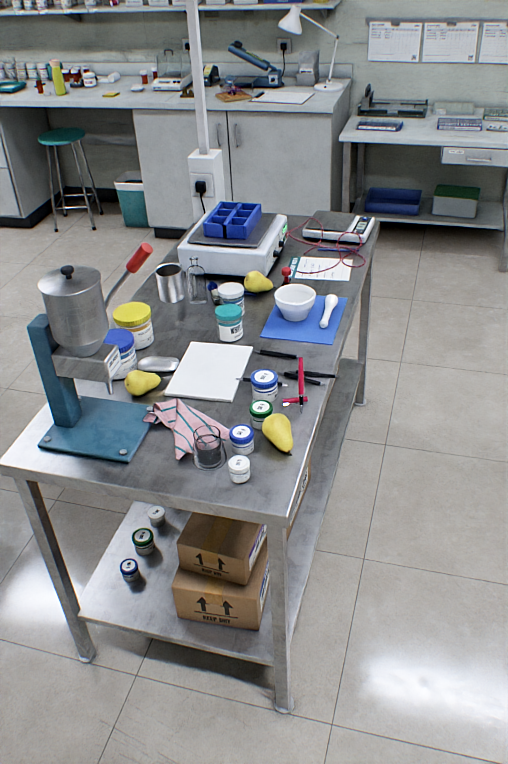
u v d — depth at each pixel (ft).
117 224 15.582
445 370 10.497
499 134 11.825
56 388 5.174
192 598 6.107
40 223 15.873
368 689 6.466
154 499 4.900
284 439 5.060
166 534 7.192
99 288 4.654
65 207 15.162
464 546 7.779
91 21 14.266
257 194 13.378
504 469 8.729
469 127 12.024
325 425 8.477
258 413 5.247
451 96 13.233
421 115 12.792
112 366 4.966
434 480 8.642
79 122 15.542
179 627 6.282
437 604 7.183
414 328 11.484
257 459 5.081
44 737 6.225
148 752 6.080
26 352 11.488
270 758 5.990
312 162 12.696
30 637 7.091
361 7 12.742
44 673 6.752
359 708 6.320
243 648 6.078
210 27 13.697
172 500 4.850
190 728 6.243
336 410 8.700
